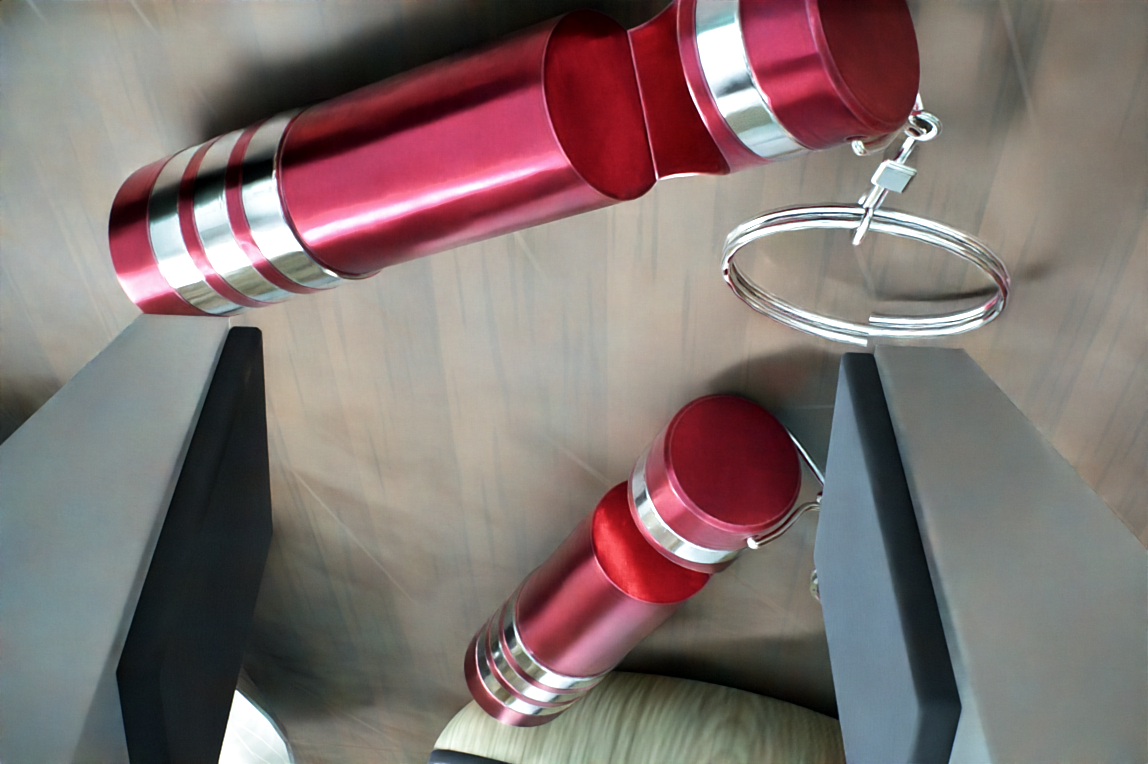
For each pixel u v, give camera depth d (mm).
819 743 245
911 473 94
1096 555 87
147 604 82
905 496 93
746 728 243
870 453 97
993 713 76
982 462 95
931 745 80
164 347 102
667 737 242
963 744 78
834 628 104
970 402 101
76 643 77
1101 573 86
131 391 97
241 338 104
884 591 89
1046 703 77
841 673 100
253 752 301
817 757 243
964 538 88
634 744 243
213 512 92
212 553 92
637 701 247
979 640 81
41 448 91
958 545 88
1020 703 77
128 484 89
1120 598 84
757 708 247
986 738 75
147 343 102
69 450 91
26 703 73
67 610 79
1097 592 84
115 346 102
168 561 85
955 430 98
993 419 99
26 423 93
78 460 91
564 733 247
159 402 96
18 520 85
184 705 85
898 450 97
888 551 89
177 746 83
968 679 78
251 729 297
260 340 105
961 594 84
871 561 93
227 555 96
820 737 246
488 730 257
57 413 95
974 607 83
